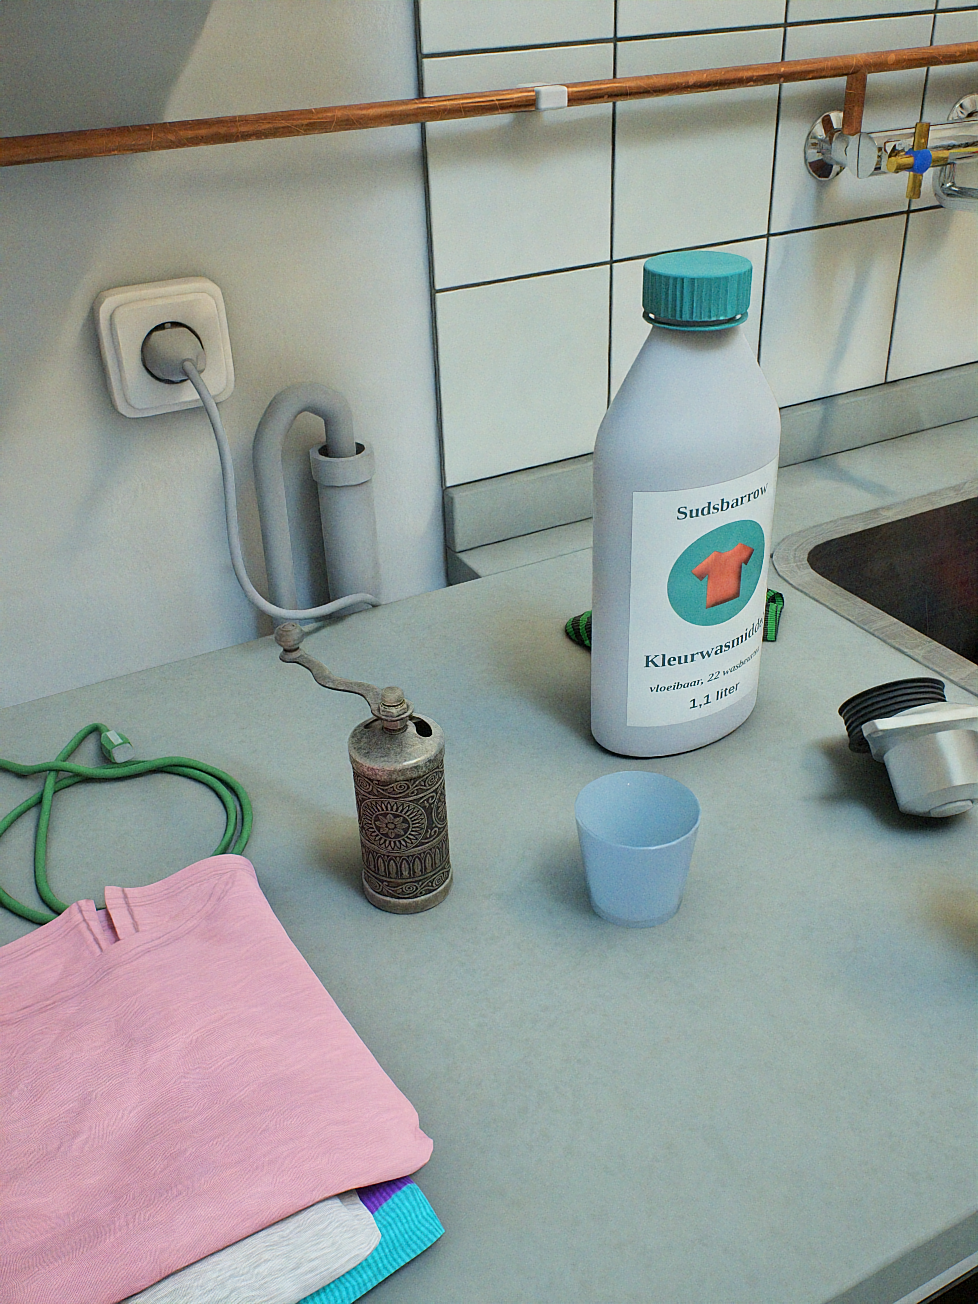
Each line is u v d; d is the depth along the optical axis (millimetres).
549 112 863
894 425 1145
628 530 651
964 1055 532
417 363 907
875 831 663
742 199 971
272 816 691
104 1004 532
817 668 807
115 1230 421
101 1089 488
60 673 880
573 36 848
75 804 707
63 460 815
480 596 910
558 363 956
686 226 957
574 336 952
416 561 982
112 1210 433
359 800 597
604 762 725
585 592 910
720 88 889
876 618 856
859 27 954
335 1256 426
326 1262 424
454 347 907
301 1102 466
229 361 824
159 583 886
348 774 723
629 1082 525
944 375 1152
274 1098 468
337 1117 461
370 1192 464
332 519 883
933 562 1037
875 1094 516
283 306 841
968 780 630
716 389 630
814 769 712
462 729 760
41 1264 411
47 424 800
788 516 1013
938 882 626
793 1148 494
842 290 1060
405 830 594
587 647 841
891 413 1136
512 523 986
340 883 641
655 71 888
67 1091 488
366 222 843
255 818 690
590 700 783
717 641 696
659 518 645
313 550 934
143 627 895
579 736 749
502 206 877
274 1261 422
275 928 568
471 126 841
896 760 652
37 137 697
